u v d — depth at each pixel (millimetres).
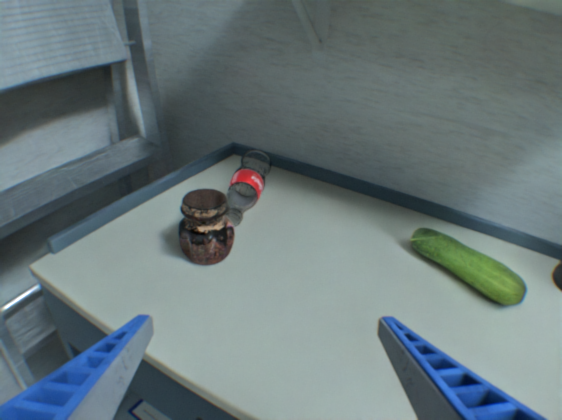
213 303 411
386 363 358
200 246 436
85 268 436
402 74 585
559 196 536
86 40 599
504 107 528
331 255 502
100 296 401
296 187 658
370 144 664
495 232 564
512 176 564
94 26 613
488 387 78
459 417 69
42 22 529
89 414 72
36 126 664
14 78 494
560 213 545
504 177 571
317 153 724
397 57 577
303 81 674
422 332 395
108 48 637
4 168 628
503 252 536
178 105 842
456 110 567
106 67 731
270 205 599
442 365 95
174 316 389
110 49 640
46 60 538
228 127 800
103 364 87
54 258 445
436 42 538
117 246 479
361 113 648
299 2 515
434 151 613
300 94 688
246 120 771
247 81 730
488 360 363
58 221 781
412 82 583
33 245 737
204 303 409
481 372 349
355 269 480
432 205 600
